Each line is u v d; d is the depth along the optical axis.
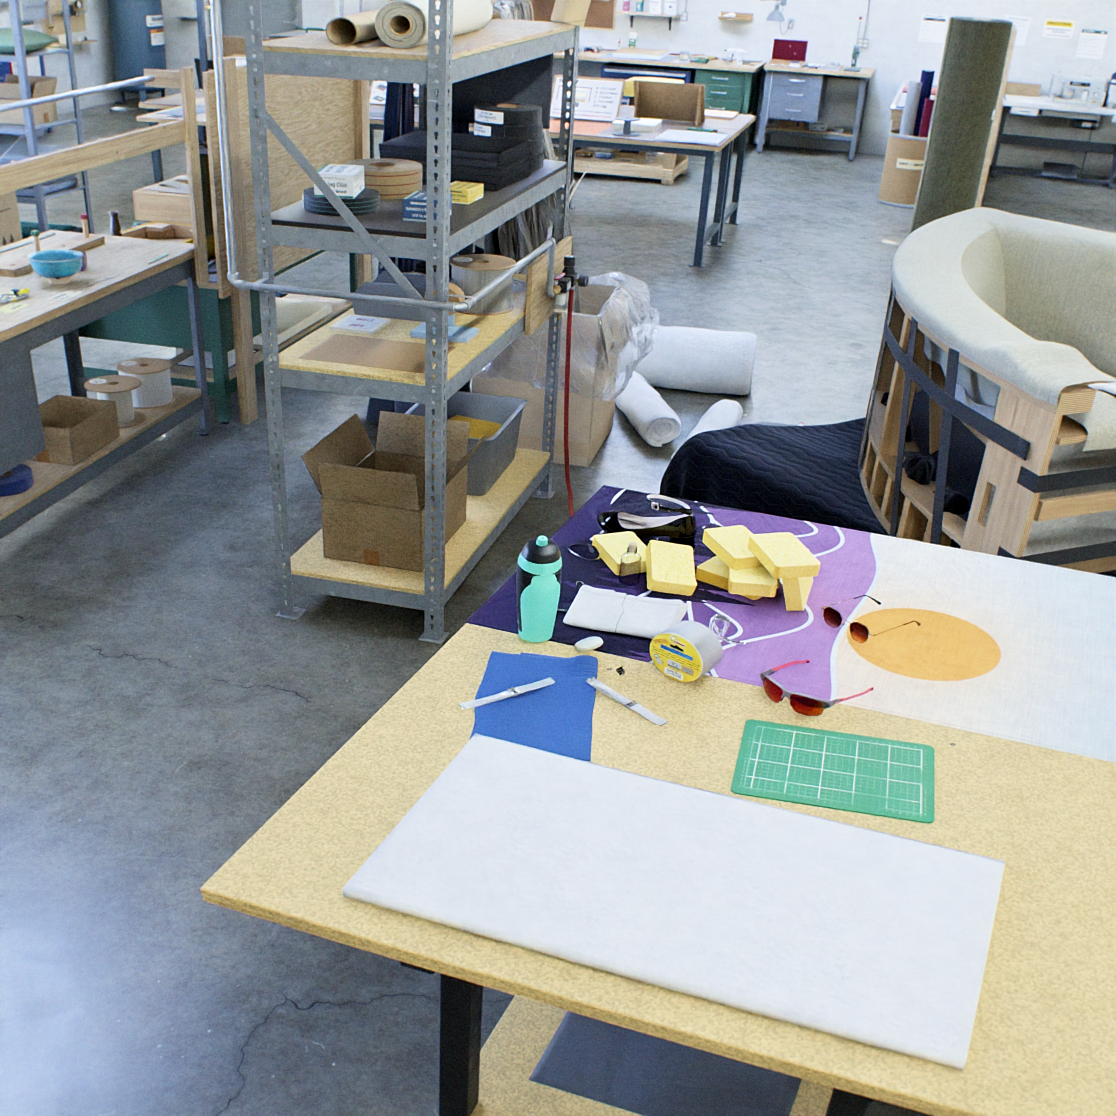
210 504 4.866
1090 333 4.405
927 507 3.555
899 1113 2.498
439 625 4.014
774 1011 1.620
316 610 4.187
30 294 4.389
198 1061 2.553
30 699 3.669
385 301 3.423
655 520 2.859
